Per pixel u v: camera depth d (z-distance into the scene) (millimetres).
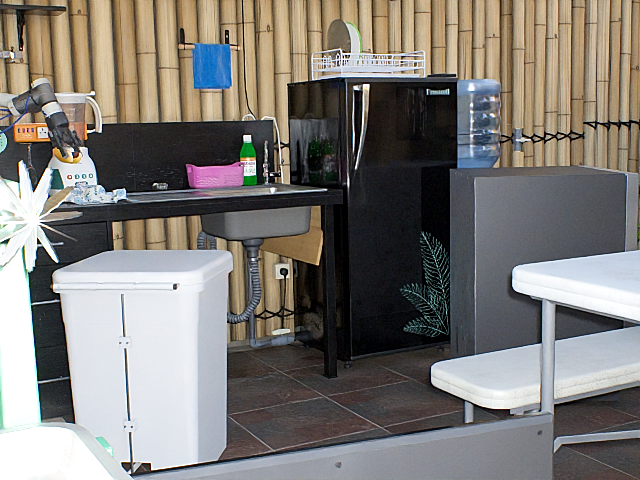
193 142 3785
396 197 3594
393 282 3632
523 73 4553
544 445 1224
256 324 4065
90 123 3611
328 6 4066
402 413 3078
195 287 2361
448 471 1177
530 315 3050
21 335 551
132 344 2410
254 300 3617
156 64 3744
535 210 3000
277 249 3791
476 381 1956
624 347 2214
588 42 4846
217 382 2656
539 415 1227
